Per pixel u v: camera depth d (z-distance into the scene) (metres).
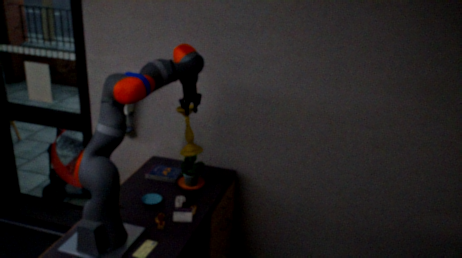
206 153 3.148
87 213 2.181
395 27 2.510
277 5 2.650
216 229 2.830
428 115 2.627
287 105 2.853
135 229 2.401
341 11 2.561
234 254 3.391
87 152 2.139
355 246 3.073
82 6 3.017
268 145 2.990
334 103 2.761
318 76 2.730
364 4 2.513
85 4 3.006
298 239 3.183
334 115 2.788
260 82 2.849
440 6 2.409
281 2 2.638
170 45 2.935
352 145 2.824
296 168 2.991
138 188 2.819
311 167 2.957
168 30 2.902
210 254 2.784
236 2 2.713
